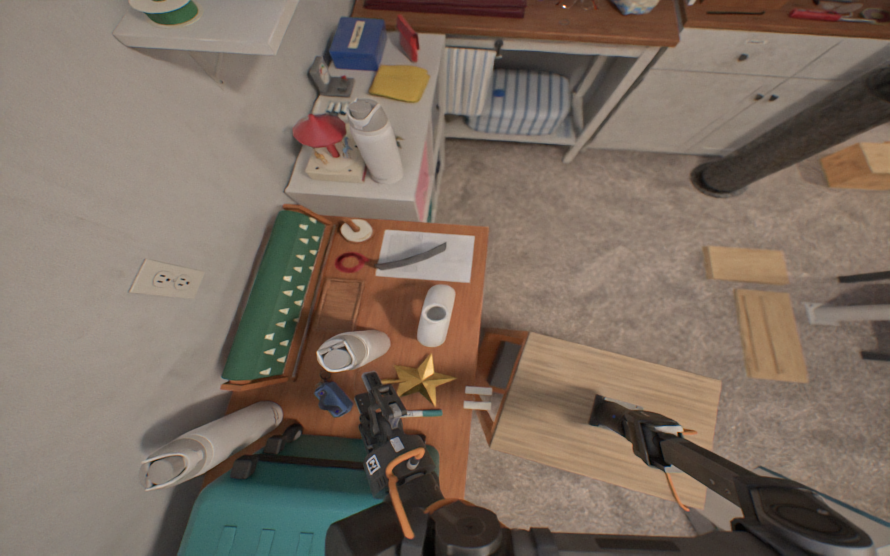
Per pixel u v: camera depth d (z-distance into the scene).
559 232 1.601
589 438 0.607
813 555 0.218
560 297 1.488
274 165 0.722
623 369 0.650
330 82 0.849
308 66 0.812
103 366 0.409
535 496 1.222
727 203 1.666
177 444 0.423
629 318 1.457
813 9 1.012
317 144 0.608
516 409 0.623
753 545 0.231
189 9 0.368
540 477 1.243
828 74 1.144
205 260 0.556
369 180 0.760
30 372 0.337
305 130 0.598
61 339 0.360
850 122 1.108
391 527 0.263
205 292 0.566
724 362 1.395
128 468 0.463
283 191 0.773
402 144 0.797
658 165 1.743
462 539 0.234
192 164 0.503
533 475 1.245
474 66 1.052
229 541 0.395
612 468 0.591
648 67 1.191
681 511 1.210
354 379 0.663
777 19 0.995
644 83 1.247
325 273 0.739
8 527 0.335
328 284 0.720
